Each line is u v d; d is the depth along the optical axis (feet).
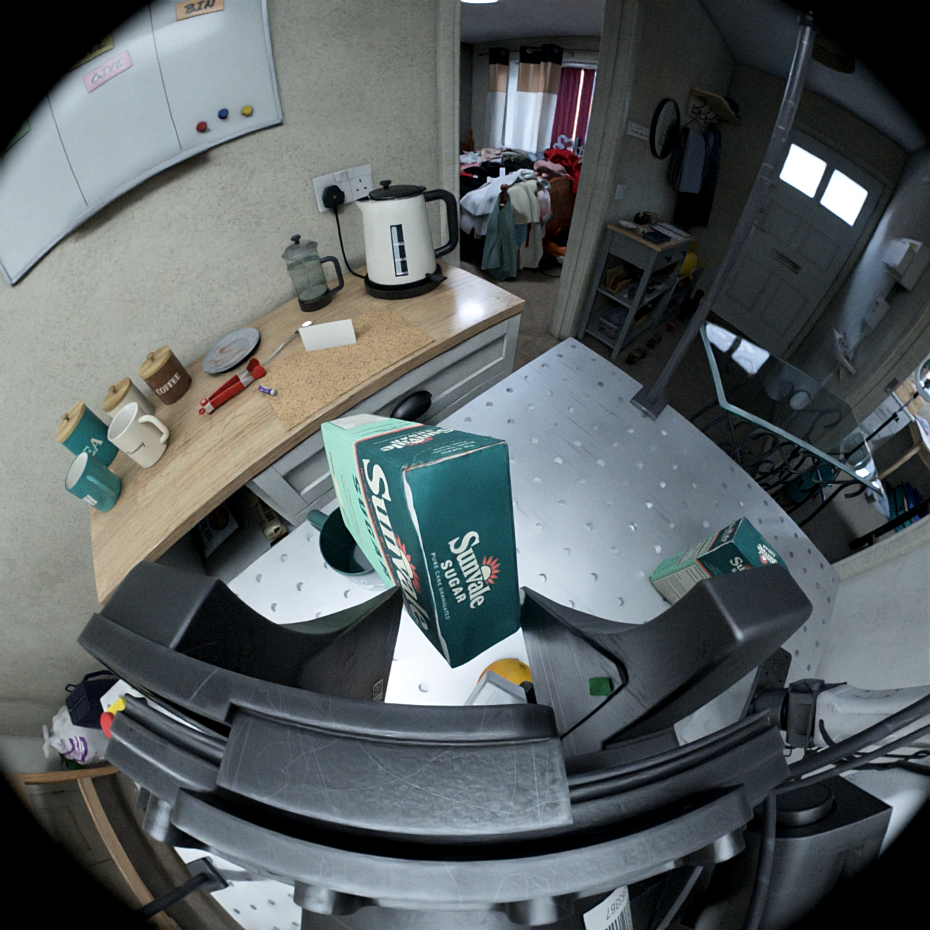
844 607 1.247
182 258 1.282
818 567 1.217
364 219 1.614
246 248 1.590
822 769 0.523
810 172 2.801
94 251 0.748
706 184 4.936
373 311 1.922
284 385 1.573
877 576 1.052
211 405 1.453
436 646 0.412
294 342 1.791
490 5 2.431
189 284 1.440
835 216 3.004
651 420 1.741
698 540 1.356
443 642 0.365
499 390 1.817
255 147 1.095
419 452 0.341
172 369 1.428
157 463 1.310
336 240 2.054
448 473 0.319
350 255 2.242
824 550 3.884
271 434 1.414
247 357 1.737
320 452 1.693
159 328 1.445
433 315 1.905
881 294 2.032
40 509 1.053
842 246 3.327
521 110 6.833
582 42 3.788
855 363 2.622
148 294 1.237
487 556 0.367
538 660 0.334
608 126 2.693
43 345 0.727
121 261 0.946
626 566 1.303
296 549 1.311
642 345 6.502
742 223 0.764
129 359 1.366
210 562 2.186
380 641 0.323
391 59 1.046
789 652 0.949
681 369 6.165
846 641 1.035
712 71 2.090
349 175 1.661
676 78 2.129
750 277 6.195
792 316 5.760
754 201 0.661
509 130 8.221
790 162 3.051
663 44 1.465
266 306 2.026
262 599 1.178
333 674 0.196
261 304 1.982
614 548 1.368
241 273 1.692
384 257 1.776
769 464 4.513
